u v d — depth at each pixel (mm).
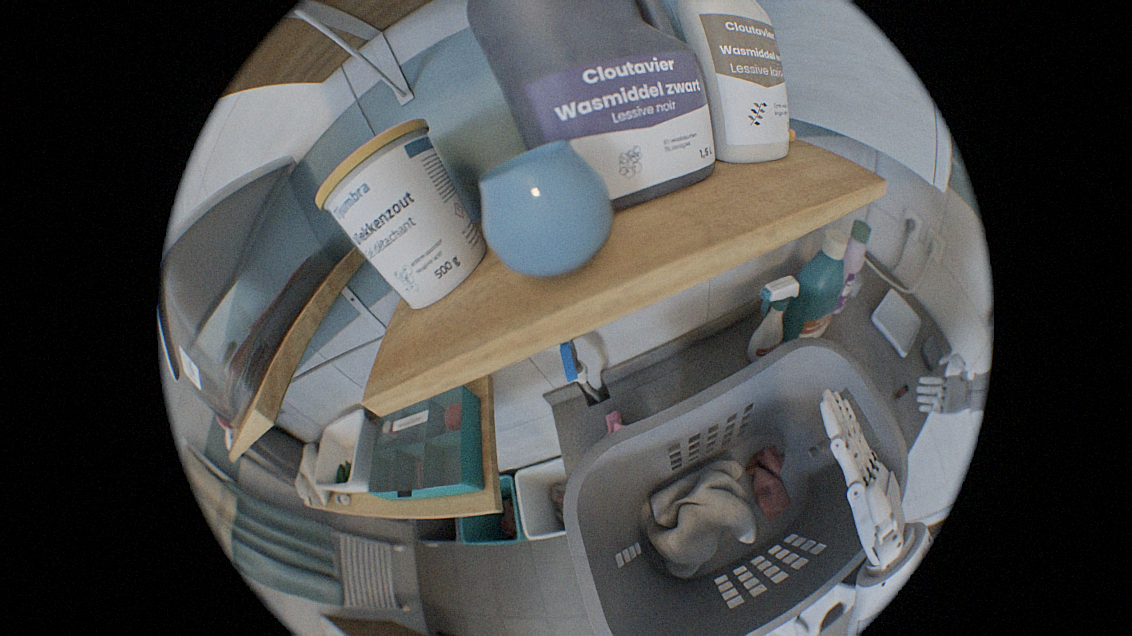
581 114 123
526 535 708
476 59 165
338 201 107
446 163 239
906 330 289
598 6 71
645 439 295
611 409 557
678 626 141
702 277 132
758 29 75
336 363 376
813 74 112
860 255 325
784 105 130
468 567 997
